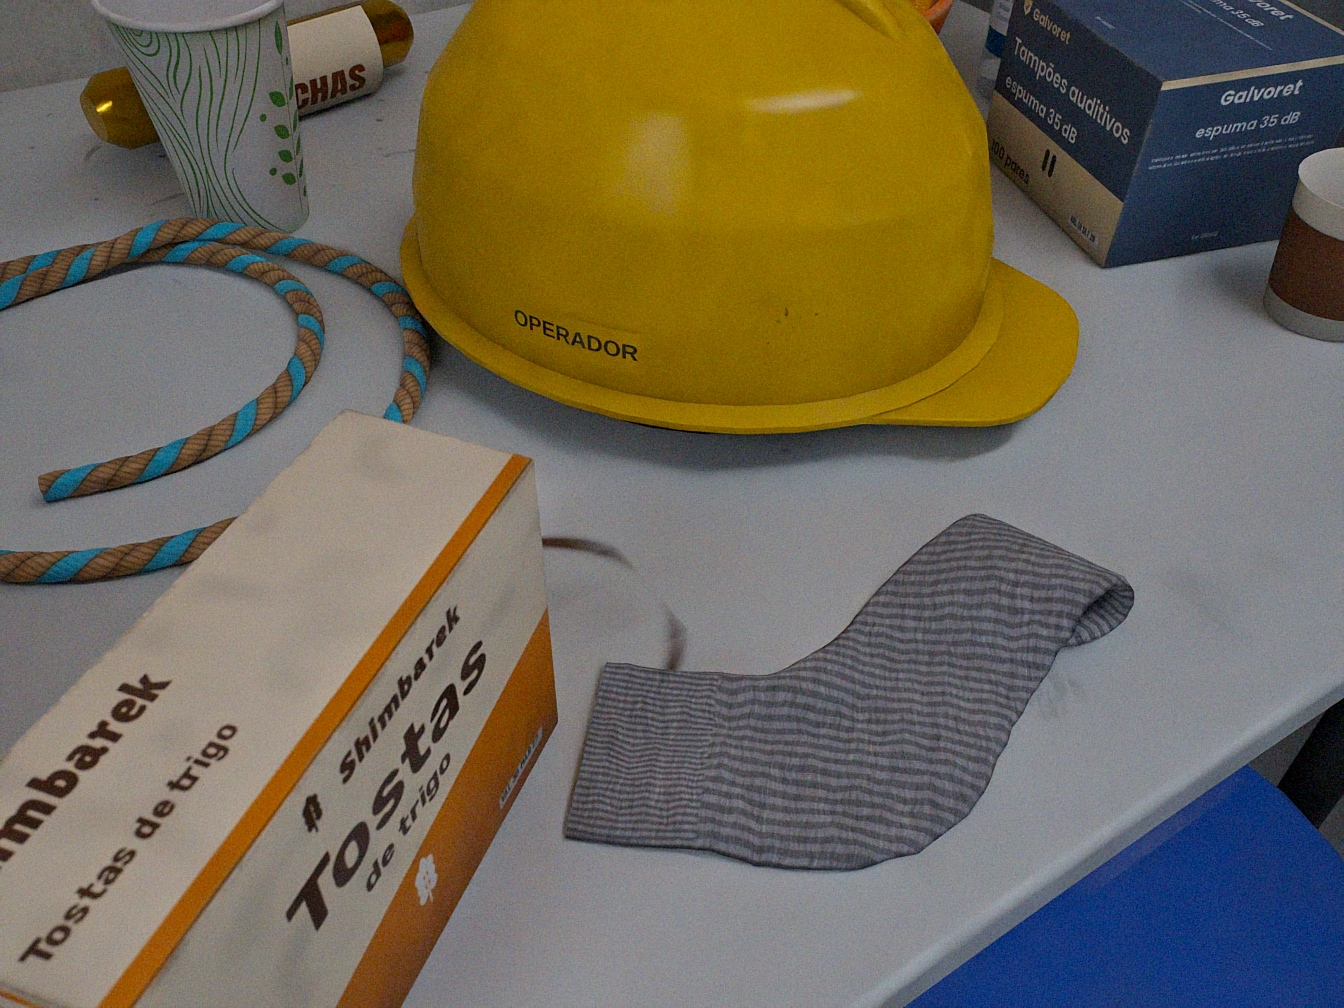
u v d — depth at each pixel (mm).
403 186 623
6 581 412
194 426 475
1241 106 526
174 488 447
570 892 327
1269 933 619
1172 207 554
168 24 492
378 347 516
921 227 418
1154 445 472
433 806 288
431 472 287
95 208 599
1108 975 601
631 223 405
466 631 278
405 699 256
